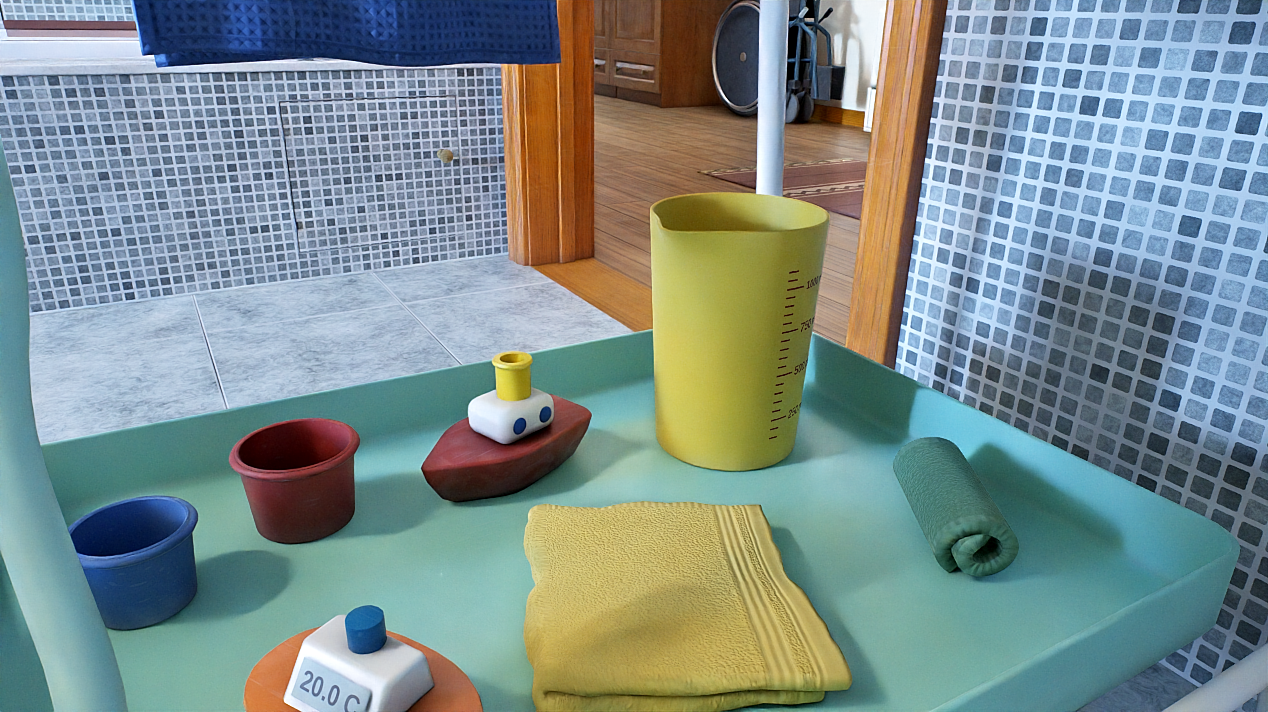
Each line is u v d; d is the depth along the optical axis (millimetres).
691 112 4673
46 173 1459
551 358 644
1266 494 651
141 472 523
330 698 322
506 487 524
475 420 533
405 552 476
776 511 522
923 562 476
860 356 641
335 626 342
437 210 1828
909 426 609
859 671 397
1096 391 758
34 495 232
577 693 363
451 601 438
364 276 1768
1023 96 769
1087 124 722
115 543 437
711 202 598
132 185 1529
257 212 1649
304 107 1628
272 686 339
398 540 487
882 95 897
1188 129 654
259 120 1596
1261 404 643
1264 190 617
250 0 499
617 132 3872
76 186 1487
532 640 391
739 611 403
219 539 484
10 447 233
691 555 445
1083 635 356
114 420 1146
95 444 504
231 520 502
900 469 528
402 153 1750
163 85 1501
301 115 1630
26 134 1427
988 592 452
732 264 503
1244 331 645
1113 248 721
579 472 561
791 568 469
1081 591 455
